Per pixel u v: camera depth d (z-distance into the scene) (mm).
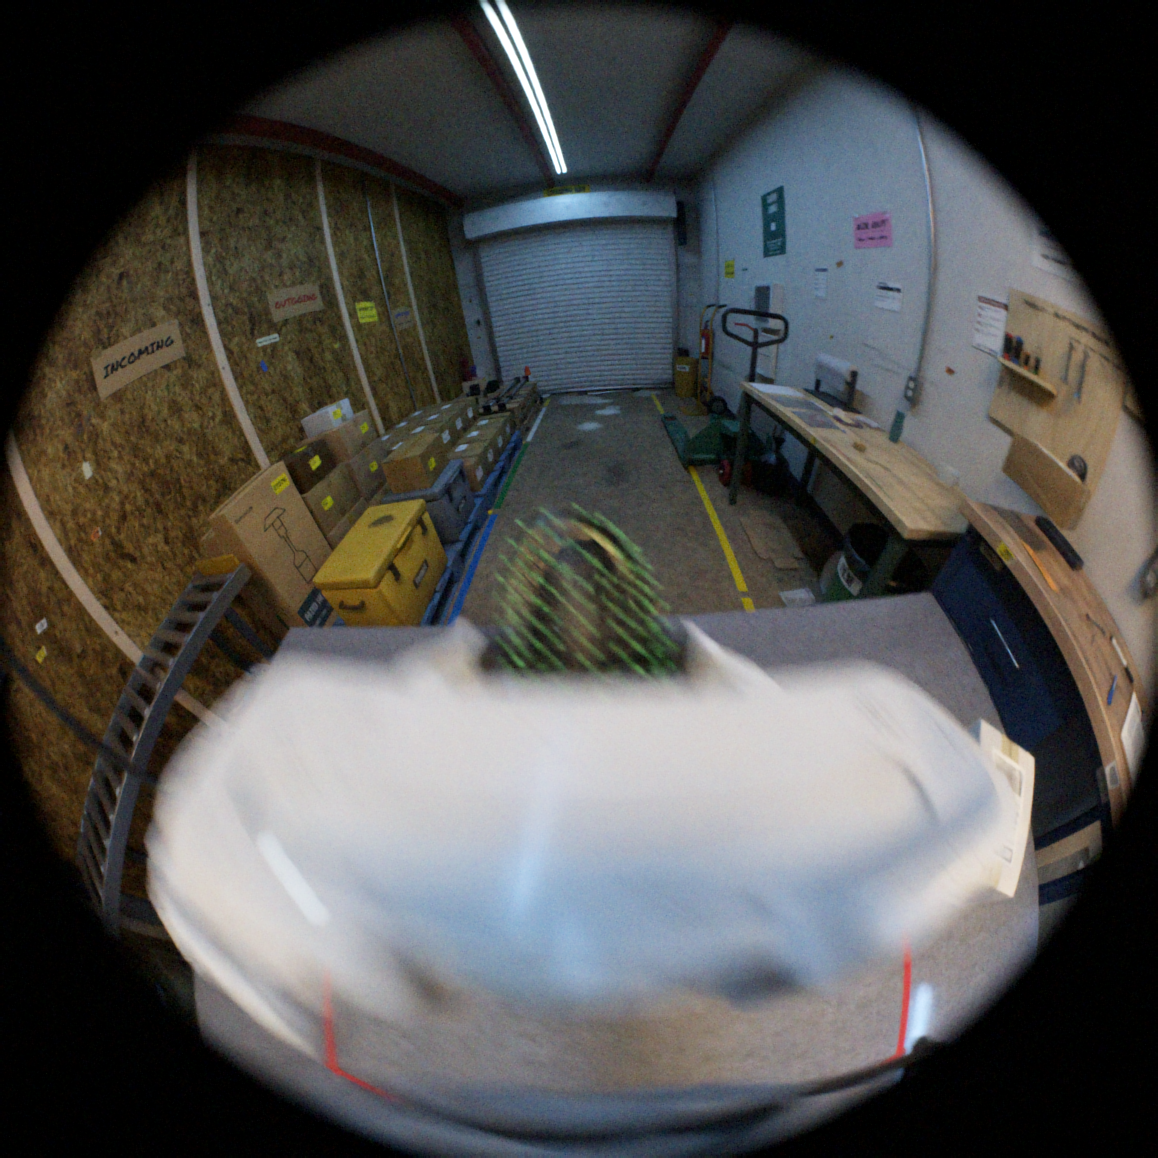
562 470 2619
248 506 946
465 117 781
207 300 597
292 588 1212
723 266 2408
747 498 2127
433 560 1557
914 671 378
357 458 1623
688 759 59
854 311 1032
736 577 1622
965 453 664
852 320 1078
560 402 4141
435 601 1540
